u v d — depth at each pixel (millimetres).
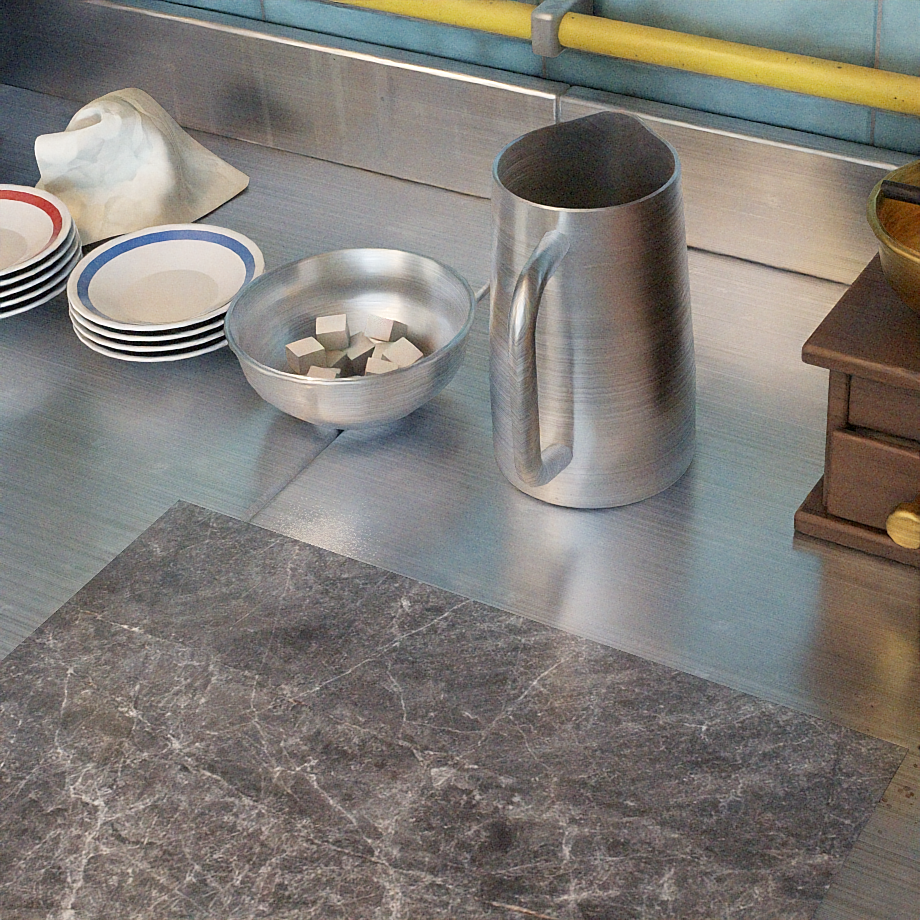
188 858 803
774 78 1035
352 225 1202
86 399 1072
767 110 1101
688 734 841
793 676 867
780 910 762
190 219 1213
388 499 985
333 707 867
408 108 1207
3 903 790
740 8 1075
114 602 933
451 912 772
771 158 1092
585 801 814
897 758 822
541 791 820
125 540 972
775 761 825
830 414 907
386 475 1001
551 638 894
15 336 1127
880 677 863
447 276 1048
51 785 840
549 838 799
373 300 1080
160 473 1014
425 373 987
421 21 1193
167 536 970
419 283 1066
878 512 915
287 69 1241
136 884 794
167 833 814
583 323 907
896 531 882
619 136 956
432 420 1036
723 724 844
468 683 874
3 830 821
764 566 926
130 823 820
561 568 935
